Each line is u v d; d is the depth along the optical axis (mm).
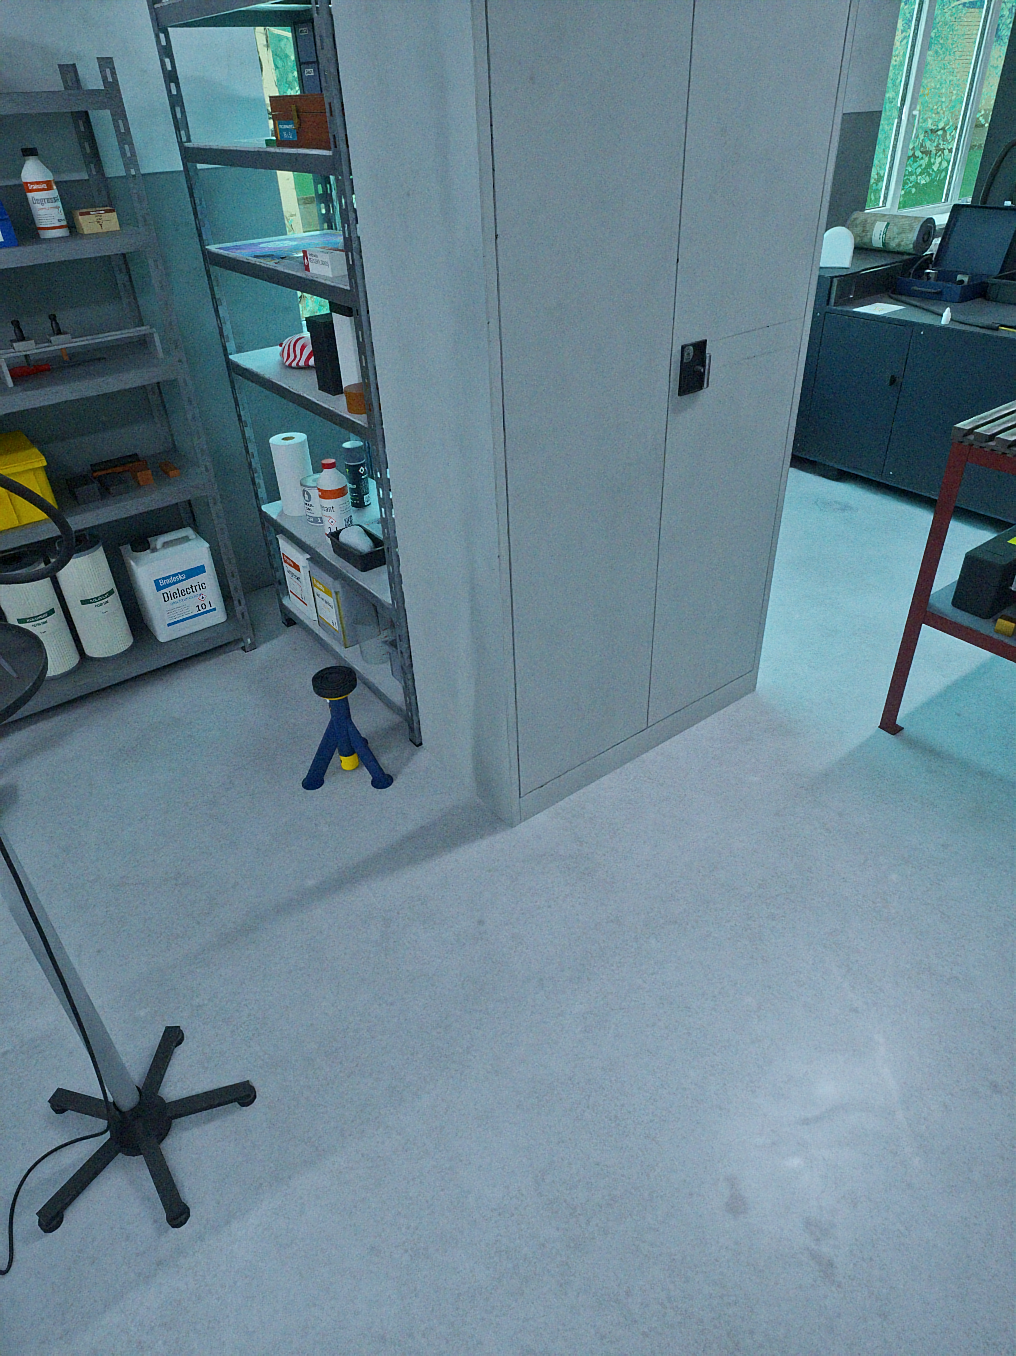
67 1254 1387
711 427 1940
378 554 2360
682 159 1569
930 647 2740
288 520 2674
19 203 2301
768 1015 1691
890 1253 1343
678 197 1601
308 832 2160
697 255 1692
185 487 2511
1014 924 1847
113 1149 1482
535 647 1903
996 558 2059
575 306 1567
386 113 1478
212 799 2276
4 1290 1349
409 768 2349
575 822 2153
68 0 2183
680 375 1804
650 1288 1317
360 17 1438
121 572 2895
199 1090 1609
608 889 1971
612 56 1395
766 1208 1404
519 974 1791
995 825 2089
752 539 2230
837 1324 1270
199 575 2721
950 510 2016
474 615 1891
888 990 1727
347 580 2389
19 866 1165
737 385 1932
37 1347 1285
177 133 2191
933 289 3559
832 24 1645
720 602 2267
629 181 1520
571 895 1960
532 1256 1359
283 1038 1691
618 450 1794
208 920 1941
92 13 2222
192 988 1794
